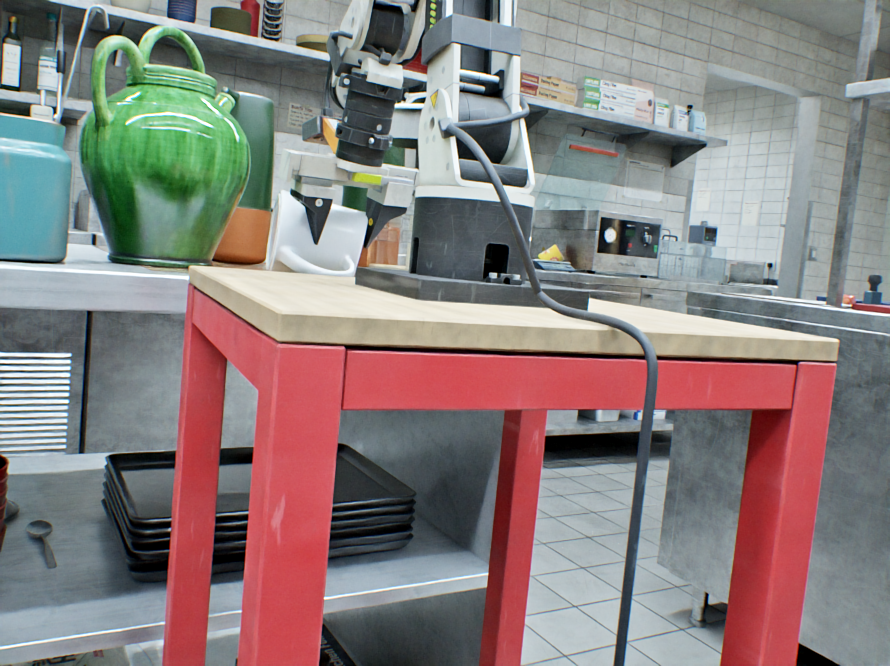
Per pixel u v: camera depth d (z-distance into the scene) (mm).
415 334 394
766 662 523
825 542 1703
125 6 2800
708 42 4521
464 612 1115
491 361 415
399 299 513
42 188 747
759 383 495
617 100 3930
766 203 6427
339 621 1503
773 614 521
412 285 530
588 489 3225
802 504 520
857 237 5425
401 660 1276
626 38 4221
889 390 1596
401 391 396
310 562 385
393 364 393
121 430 2495
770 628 521
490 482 1072
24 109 2799
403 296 544
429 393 402
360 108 848
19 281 709
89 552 987
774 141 6385
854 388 1661
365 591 949
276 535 376
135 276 757
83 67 2955
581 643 1917
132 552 906
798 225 5178
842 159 5246
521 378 424
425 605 1214
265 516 373
